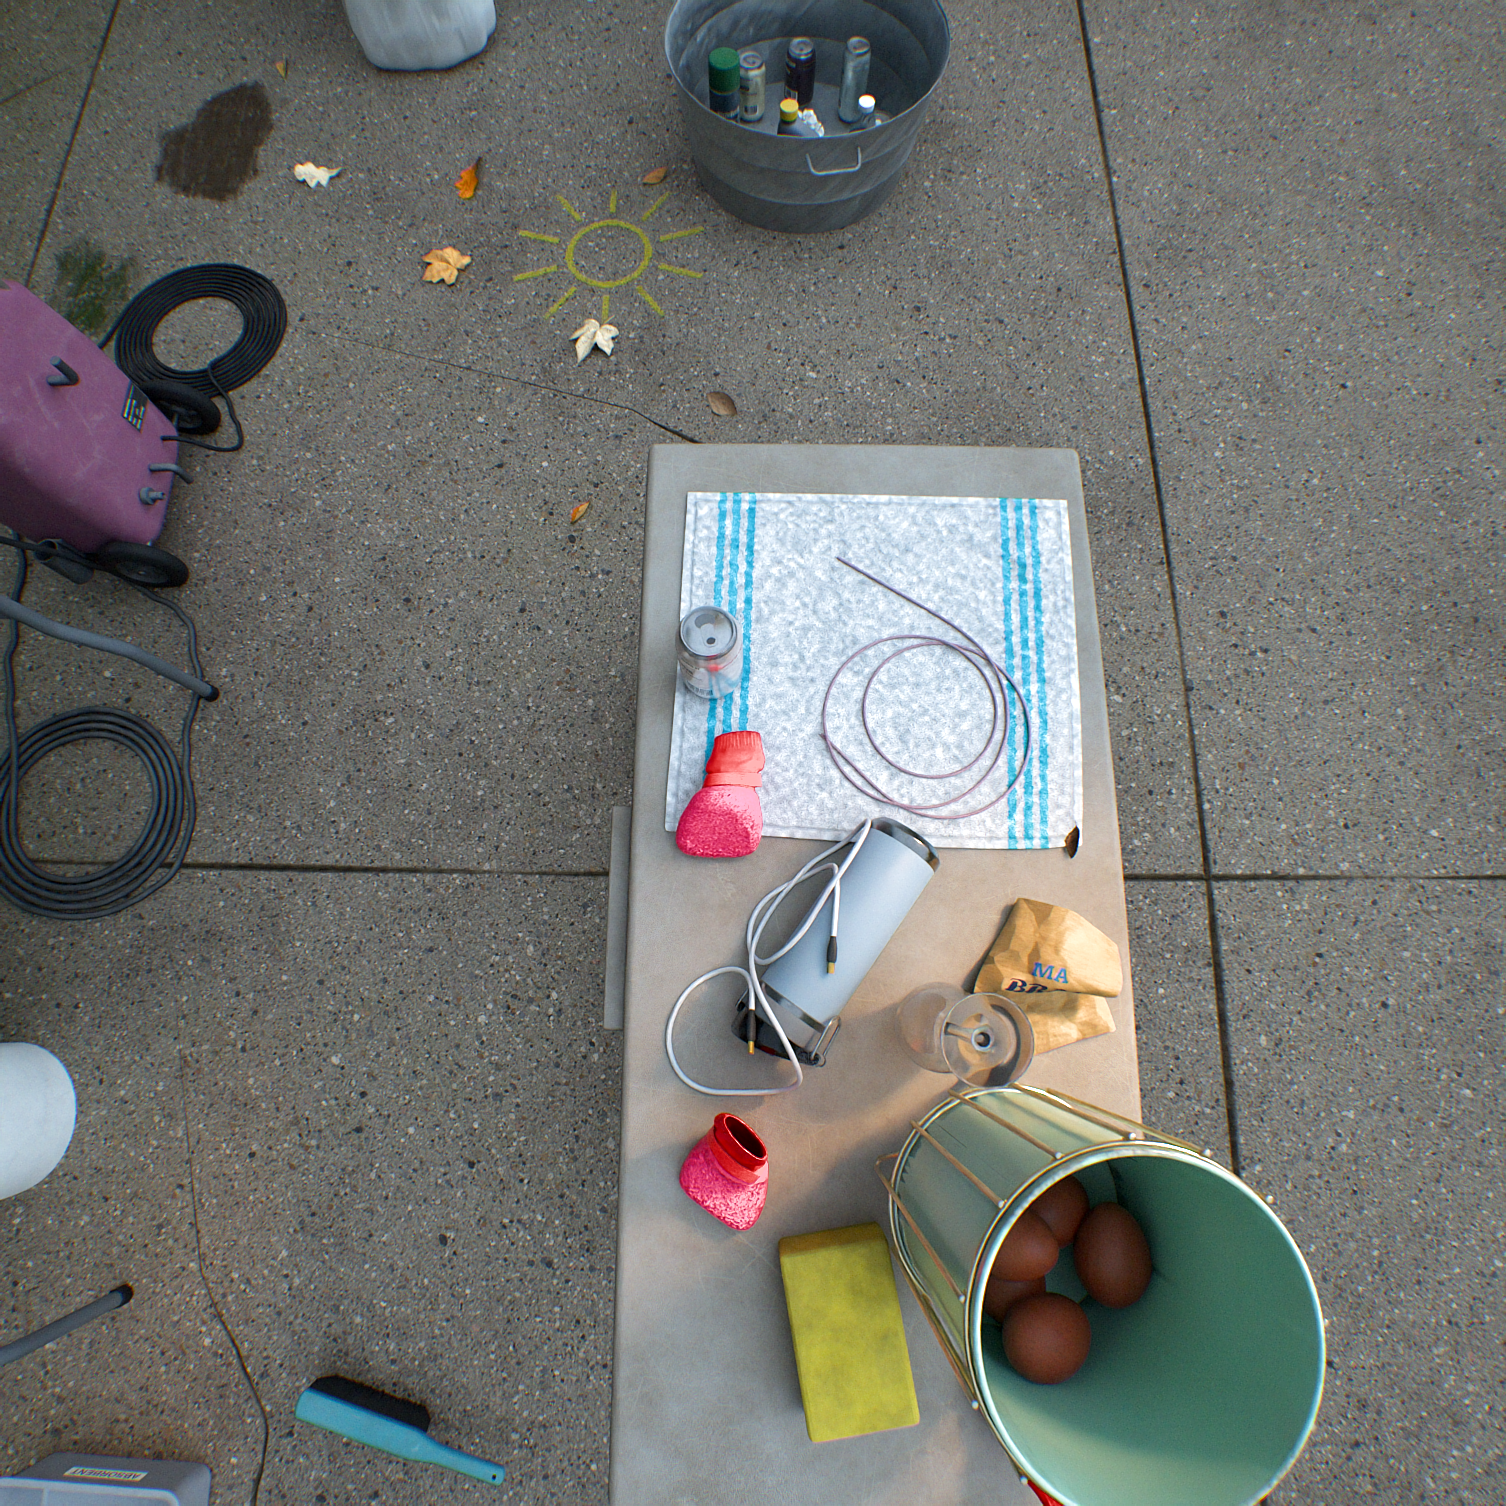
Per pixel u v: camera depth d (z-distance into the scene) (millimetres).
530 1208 1288
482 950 1386
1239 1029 1329
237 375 1668
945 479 969
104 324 1718
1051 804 871
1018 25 1873
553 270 1718
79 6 1966
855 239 1724
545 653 1510
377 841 1434
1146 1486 465
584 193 1769
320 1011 1366
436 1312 1253
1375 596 1507
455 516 1582
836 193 1621
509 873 1418
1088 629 921
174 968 1387
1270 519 1548
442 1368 1233
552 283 1711
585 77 1856
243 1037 1358
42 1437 1215
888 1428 692
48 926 1408
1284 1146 1284
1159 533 1545
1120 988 765
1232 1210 514
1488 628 1487
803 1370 704
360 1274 1267
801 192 1607
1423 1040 1317
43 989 1382
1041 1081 809
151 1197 1299
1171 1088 1310
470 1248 1275
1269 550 1533
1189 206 1734
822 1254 726
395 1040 1353
